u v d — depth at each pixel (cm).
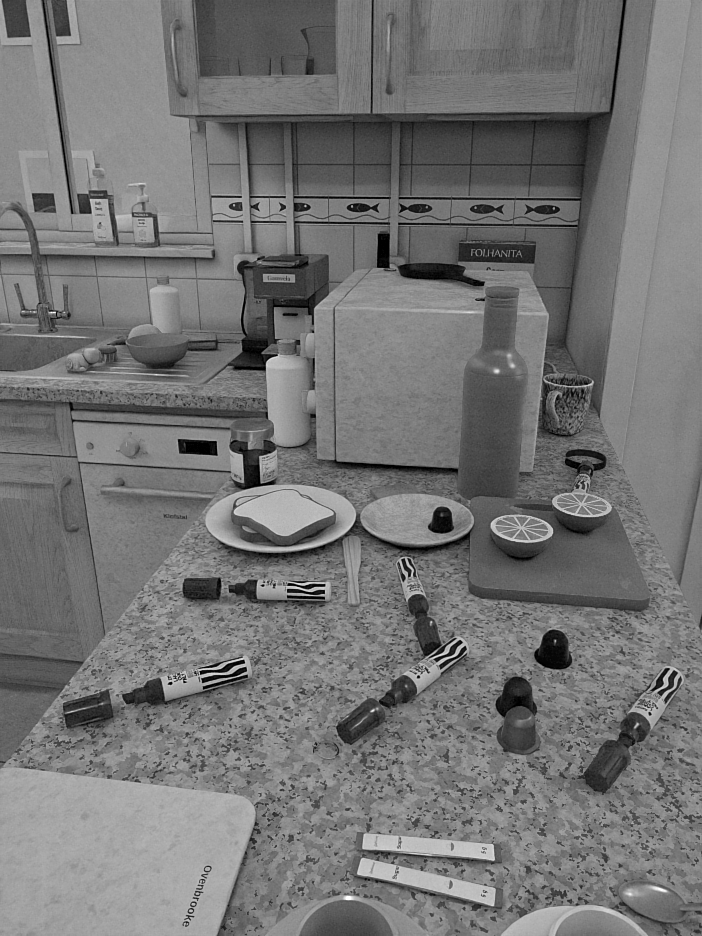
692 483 148.9
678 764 60.9
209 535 98.1
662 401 143.6
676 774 59.9
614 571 86.7
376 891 50.3
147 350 171.8
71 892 48.2
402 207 194.3
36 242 204.1
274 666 72.7
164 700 67.1
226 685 70.0
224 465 164.9
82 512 177.3
